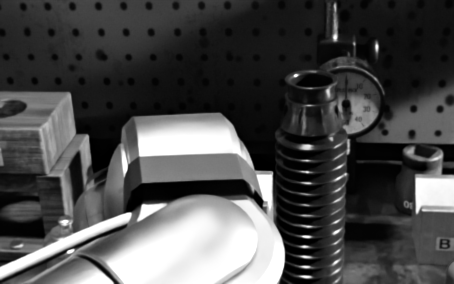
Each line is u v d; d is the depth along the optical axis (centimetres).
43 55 79.0
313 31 74.2
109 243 26.0
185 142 29.6
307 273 53.3
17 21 77.7
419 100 75.8
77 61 78.7
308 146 49.1
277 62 76.0
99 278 24.6
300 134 49.0
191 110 79.4
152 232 26.1
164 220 26.7
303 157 49.5
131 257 25.2
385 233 67.2
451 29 72.5
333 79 49.2
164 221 26.6
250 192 30.7
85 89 80.0
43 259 27.2
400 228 67.9
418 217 62.8
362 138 78.3
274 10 73.9
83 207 38.3
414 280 61.0
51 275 25.0
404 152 68.9
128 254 25.3
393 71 74.9
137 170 28.3
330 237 52.7
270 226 28.0
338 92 59.4
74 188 66.0
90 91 80.0
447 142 77.3
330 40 69.5
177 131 30.0
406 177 69.1
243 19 74.6
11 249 65.3
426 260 62.7
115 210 30.5
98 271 24.8
